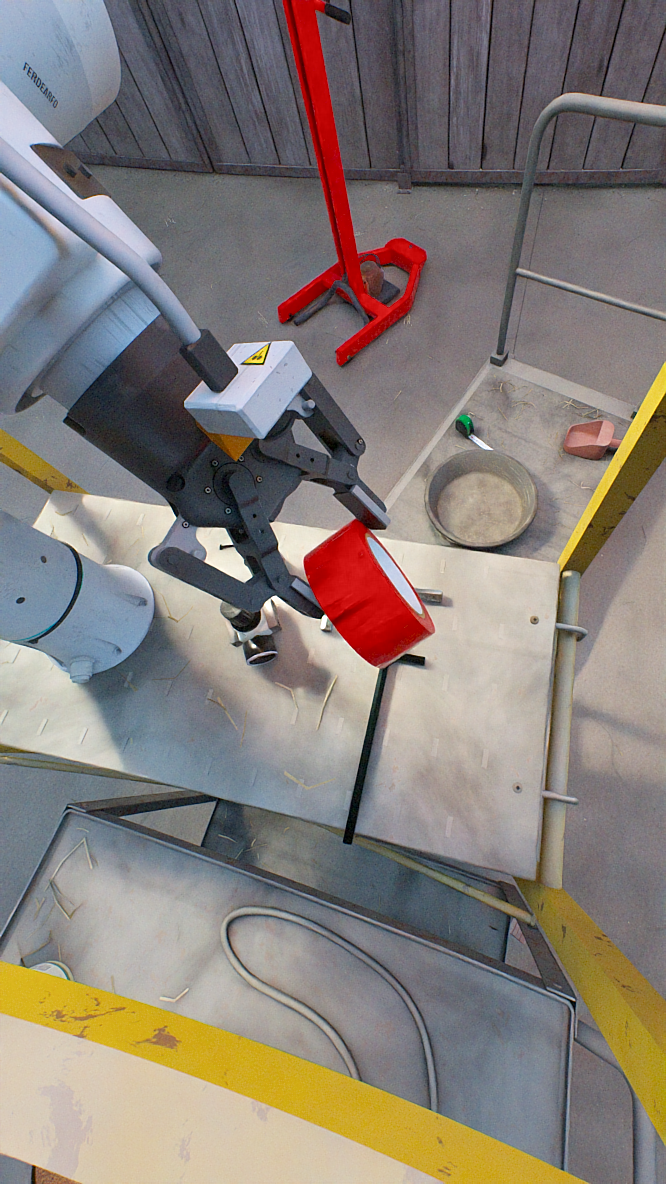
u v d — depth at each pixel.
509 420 1.624
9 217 0.137
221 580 0.243
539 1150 0.588
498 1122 0.599
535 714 0.569
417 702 0.589
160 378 0.198
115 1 2.296
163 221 2.688
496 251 2.307
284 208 2.624
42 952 0.718
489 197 2.473
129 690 0.635
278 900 0.707
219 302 2.376
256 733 0.595
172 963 0.693
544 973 0.669
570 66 2.042
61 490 0.809
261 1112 0.146
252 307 2.336
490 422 1.629
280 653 0.633
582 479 1.504
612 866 1.289
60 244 0.145
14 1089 0.156
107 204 0.185
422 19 2.027
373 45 2.175
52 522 0.758
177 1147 0.146
